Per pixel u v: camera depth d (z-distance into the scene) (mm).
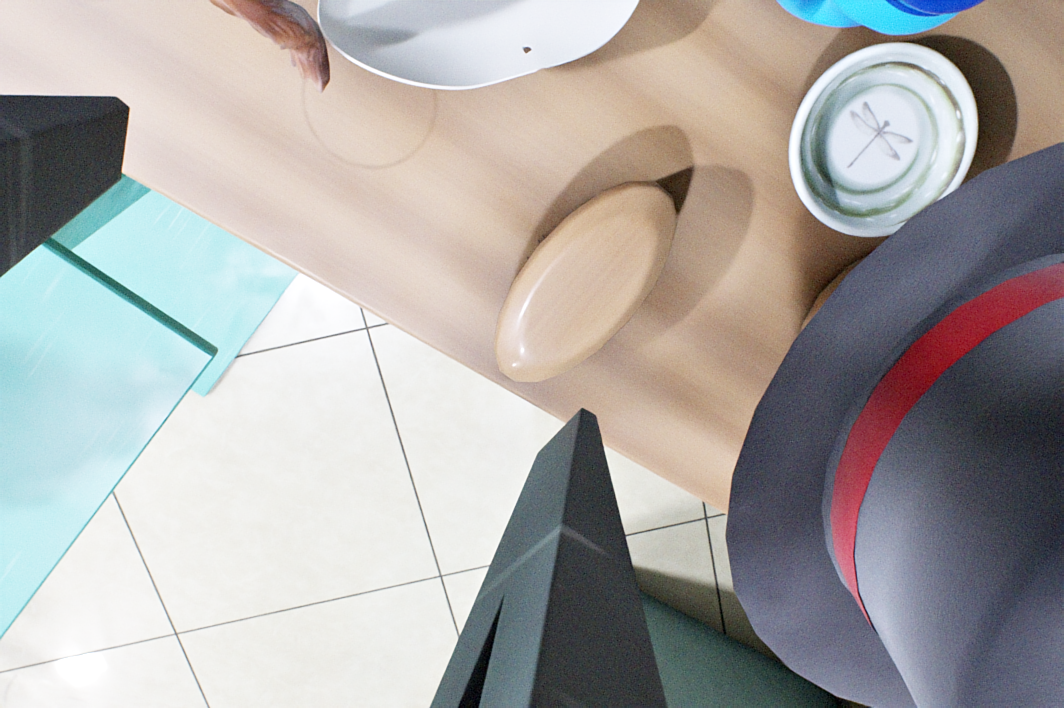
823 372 397
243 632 1595
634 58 476
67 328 505
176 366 518
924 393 369
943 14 362
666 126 490
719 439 562
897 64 474
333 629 1607
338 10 434
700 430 559
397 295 513
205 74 463
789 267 525
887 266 377
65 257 492
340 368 1429
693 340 537
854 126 489
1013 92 497
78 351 510
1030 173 370
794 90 488
